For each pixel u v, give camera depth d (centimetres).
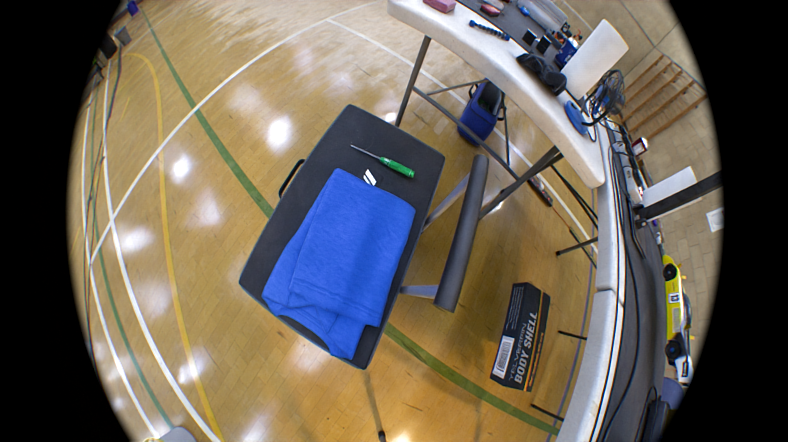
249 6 146.3
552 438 68.9
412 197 46.0
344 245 36.9
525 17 67.6
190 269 65.5
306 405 61.6
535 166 59.6
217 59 109.8
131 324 42.8
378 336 35.2
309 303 33.6
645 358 18.6
